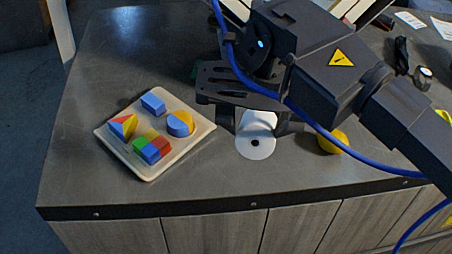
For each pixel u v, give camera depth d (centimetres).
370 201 69.8
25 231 157.1
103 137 66.7
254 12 28.2
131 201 59.6
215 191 61.7
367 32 101.0
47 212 58.9
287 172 64.9
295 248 81.6
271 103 37.9
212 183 62.9
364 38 98.3
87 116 73.2
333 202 67.4
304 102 25.9
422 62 92.3
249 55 32.1
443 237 95.0
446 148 21.4
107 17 102.3
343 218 73.5
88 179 62.3
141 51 89.5
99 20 101.2
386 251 91.5
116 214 61.3
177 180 63.0
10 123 207.8
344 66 24.1
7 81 237.8
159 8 105.7
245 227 69.9
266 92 28.6
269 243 77.2
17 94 227.4
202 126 69.5
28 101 222.4
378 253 91.3
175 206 61.2
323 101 23.8
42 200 58.5
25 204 168.0
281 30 26.8
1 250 147.9
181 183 62.6
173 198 60.5
